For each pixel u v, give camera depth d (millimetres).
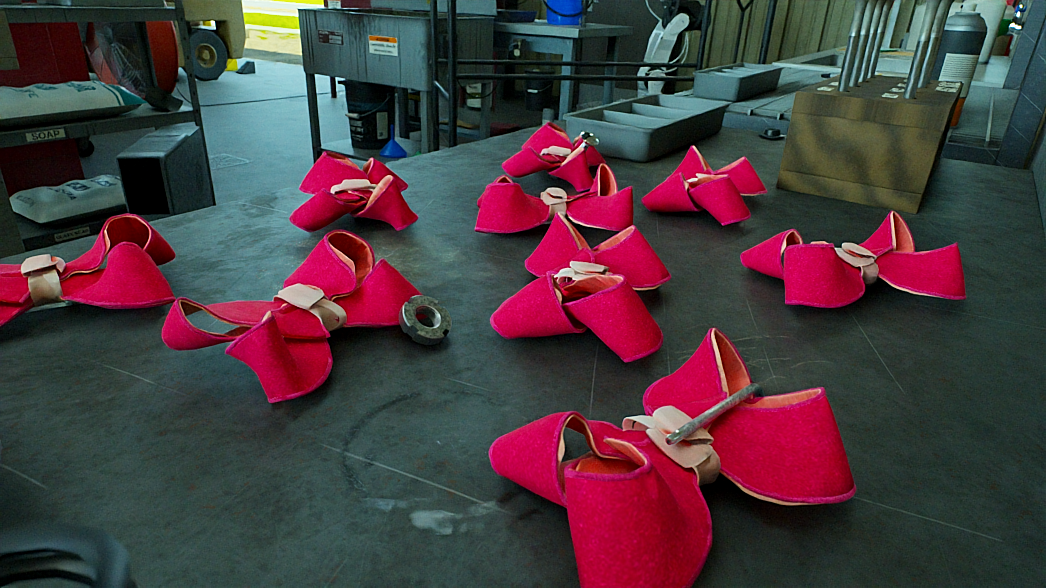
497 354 339
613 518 194
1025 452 282
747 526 236
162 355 324
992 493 257
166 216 2395
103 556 99
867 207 614
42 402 285
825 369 339
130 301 350
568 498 207
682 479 230
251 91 6763
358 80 3437
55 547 101
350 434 274
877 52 755
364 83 3675
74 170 3039
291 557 215
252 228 494
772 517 240
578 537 199
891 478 263
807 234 536
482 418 288
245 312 324
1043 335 386
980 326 393
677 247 495
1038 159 759
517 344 350
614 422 290
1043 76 898
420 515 234
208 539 220
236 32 7323
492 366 328
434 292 404
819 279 388
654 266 409
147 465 252
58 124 2549
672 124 751
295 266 432
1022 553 230
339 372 317
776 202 617
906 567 222
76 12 2468
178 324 296
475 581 209
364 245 379
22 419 274
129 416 279
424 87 3206
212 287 397
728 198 530
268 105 6064
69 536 102
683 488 226
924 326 390
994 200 656
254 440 268
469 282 420
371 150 3795
